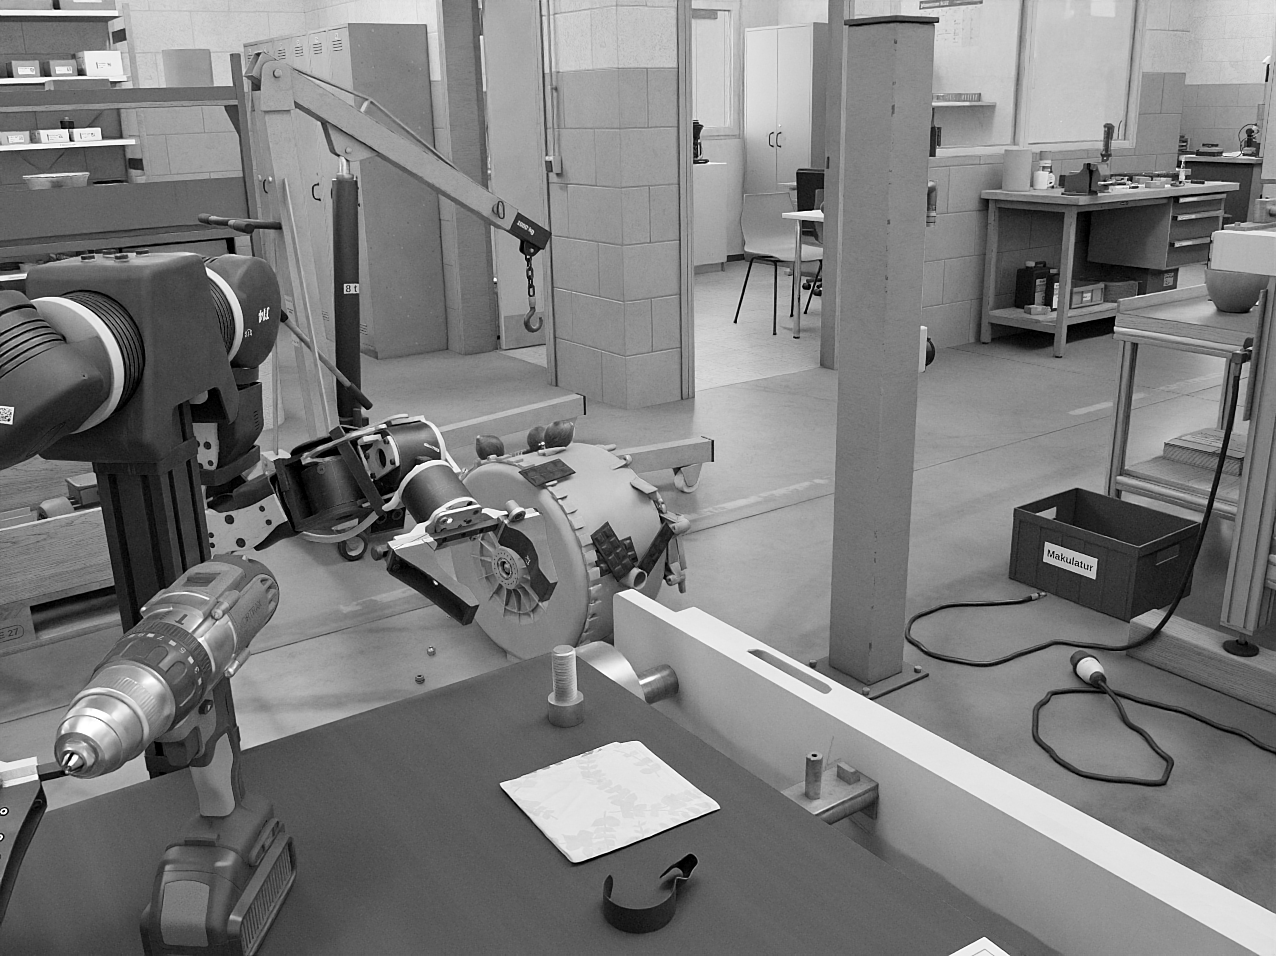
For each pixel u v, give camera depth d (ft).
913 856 3.041
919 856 3.022
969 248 21.157
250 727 8.685
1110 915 2.541
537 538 3.490
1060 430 15.961
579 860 2.589
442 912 2.445
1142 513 10.840
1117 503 11.044
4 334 2.527
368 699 9.074
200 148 24.408
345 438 3.483
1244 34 41.948
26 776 2.191
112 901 2.489
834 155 18.809
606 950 2.324
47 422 2.559
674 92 16.624
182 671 2.052
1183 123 44.566
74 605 10.918
